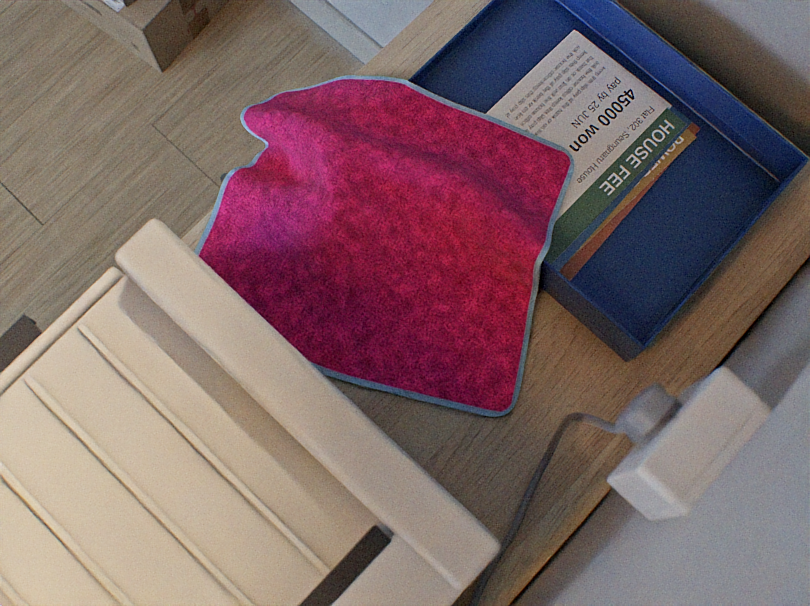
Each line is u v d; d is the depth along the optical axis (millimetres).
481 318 892
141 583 683
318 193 857
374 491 659
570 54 956
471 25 954
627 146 931
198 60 1737
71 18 1759
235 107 1714
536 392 879
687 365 885
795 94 948
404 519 654
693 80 910
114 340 728
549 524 849
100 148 1693
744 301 901
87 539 690
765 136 892
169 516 695
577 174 923
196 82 1726
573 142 932
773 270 909
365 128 911
